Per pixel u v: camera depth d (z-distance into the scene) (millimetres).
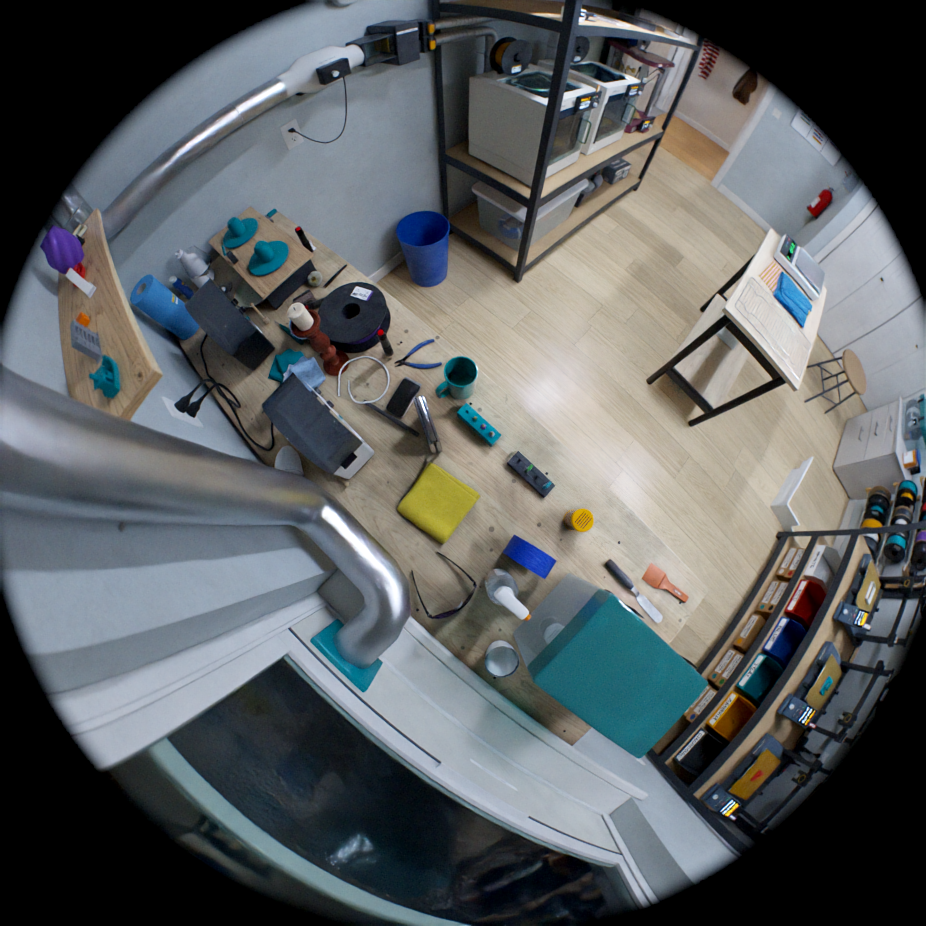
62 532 194
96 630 171
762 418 1829
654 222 2081
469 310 1915
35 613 108
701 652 1591
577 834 521
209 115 552
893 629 625
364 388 930
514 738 738
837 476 1767
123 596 229
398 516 874
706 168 2276
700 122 2328
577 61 986
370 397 926
